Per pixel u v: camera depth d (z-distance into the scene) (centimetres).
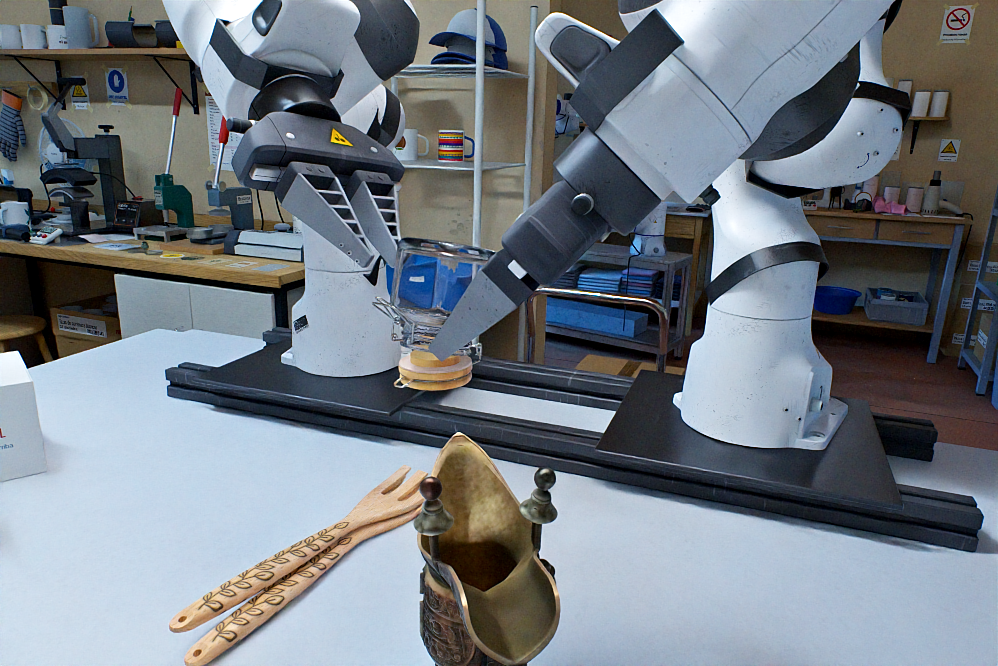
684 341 456.5
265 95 52.1
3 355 83.0
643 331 418.0
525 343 247.9
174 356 117.3
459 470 43.9
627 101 38.1
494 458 84.1
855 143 64.1
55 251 231.2
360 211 52.2
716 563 65.1
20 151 316.2
